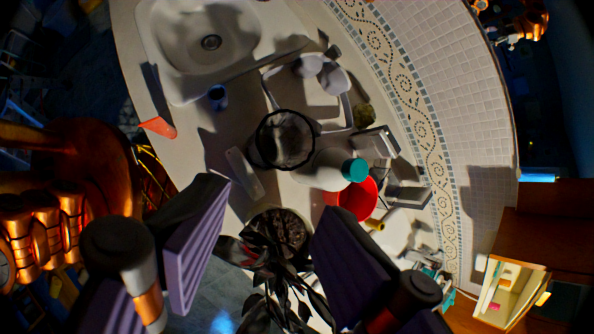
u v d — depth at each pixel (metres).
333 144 0.444
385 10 0.272
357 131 0.471
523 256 0.124
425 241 0.568
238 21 0.423
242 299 1.151
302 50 0.421
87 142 0.228
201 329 1.001
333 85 0.382
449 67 0.243
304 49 0.423
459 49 0.203
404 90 0.372
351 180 0.224
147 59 0.289
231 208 0.361
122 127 0.885
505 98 0.168
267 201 0.387
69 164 0.201
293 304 0.402
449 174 0.375
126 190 0.276
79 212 0.160
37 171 0.120
